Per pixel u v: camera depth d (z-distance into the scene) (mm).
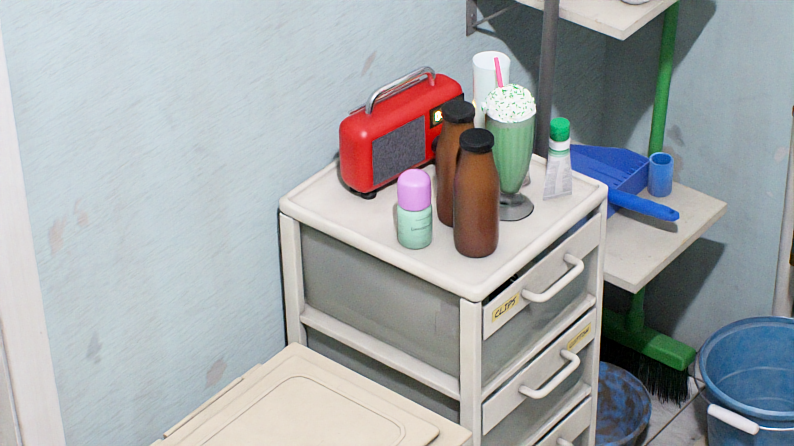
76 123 2446
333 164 2866
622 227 3179
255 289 2878
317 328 2885
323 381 2760
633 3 2882
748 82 3282
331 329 2870
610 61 3457
